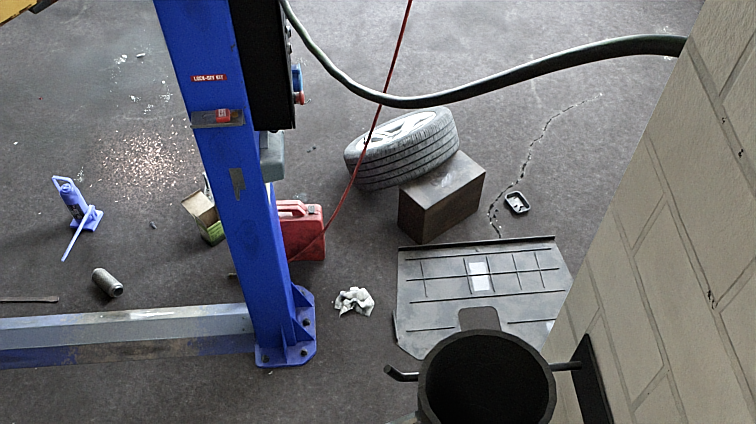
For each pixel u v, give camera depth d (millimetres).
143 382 2875
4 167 3467
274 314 2705
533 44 3968
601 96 3756
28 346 2917
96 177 3438
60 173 3450
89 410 2810
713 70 402
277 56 1701
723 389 416
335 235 3267
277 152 2007
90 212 3209
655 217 488
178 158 3506
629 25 4060
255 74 1743
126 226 3285
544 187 3426
